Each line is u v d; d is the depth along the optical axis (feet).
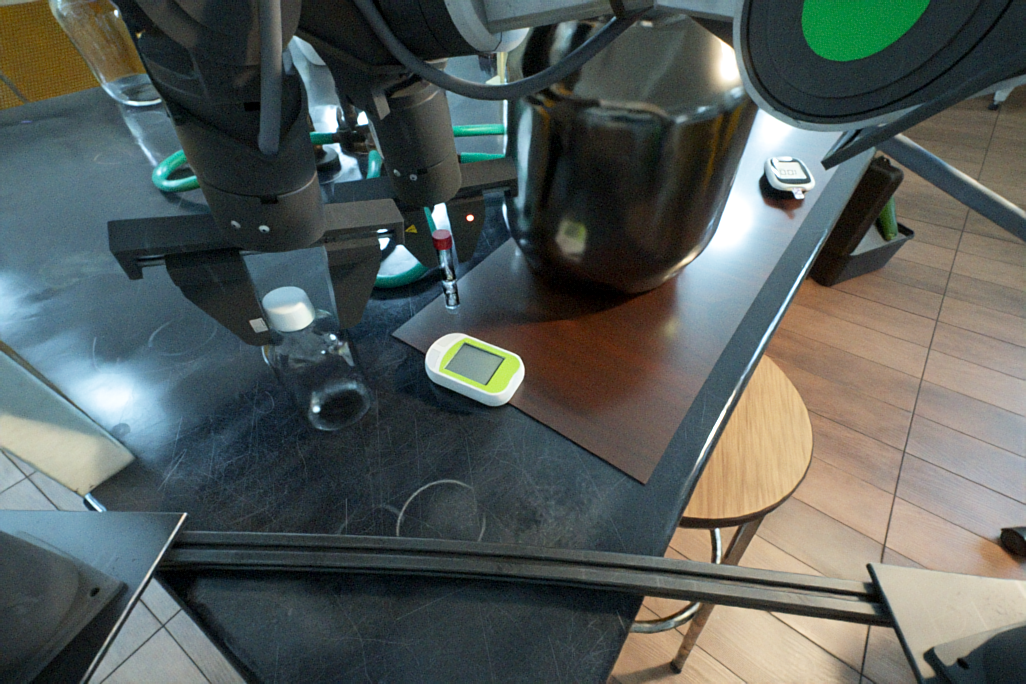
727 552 2.129
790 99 0.480
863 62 0.433
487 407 1.448
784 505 4.009
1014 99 8.915
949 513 3.997
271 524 1.222
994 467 4.266
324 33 0.902
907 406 4.668
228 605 1.108
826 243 5.427
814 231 2.040
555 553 1.097
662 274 1.623
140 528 1.138
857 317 5.461
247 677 1.032
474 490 1.269
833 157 0.483
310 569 1.125
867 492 4.097
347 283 1.117
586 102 1.250
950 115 8.626
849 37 0.428
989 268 5.976
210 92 0.688
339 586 1.124
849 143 0.526
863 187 4.918
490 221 2.132
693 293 1.782
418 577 1.131
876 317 5.458
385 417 1.427
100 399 1.487
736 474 1.836
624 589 1.087
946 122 8.466
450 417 1.424
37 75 7.693
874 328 5.346
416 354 1.596
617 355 1.577
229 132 0.744
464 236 1.456
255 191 0.821
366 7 0.807
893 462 4.282
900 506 4.025
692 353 1.581
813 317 5.469
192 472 1.322
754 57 0.479
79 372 1.556
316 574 1.142
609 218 1.433
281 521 1.226
